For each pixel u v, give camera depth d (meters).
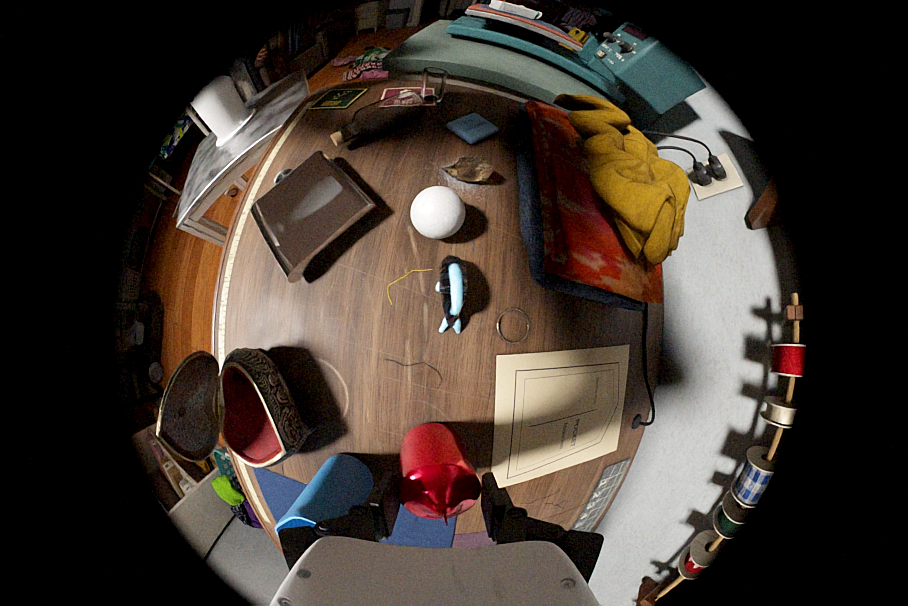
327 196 0.136
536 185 0.174
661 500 0.155
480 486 0.119
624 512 0.215
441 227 0.145
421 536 0.174
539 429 0.196
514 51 0.155
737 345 0.108
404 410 0.172
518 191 0.181
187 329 0.604
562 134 0.143
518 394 0.189
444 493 0.105
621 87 0.189
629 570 0.103
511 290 0.189
